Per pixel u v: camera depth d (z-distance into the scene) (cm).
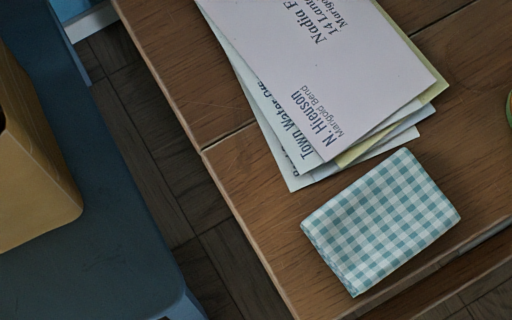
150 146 142.6
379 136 64.6
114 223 93.3
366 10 66.5
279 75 65.1
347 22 66.2
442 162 64.8
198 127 65.3
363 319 64.5
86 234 93.0
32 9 99.4
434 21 67.8
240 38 65.8
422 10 67.8
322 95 64.8
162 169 141.7
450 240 63.3
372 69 65.3
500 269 138.0
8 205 79.3
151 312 91.0
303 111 64.5
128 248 92.7
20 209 82.0
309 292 62.3
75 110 96.4
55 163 84.4
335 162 64.2
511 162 64.8
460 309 136.7
